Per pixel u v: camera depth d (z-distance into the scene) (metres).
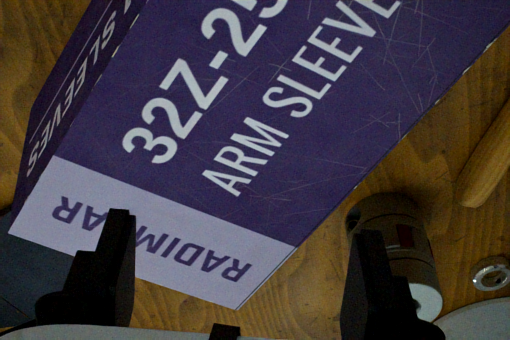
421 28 0.355
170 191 0.413
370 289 0.200
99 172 0.401
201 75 0.365
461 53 0.366
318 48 0.359
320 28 0.352
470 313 0.661
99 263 0.197
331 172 0.412
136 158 0.397
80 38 0.436
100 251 0.202
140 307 0.641
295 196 0.422
